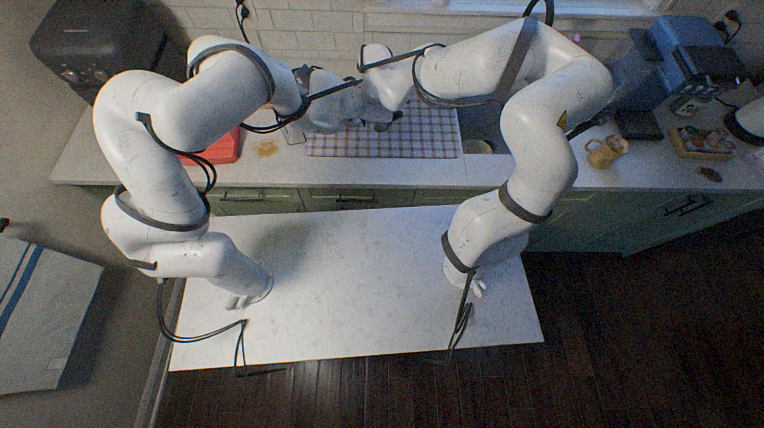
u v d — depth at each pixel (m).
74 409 1.087
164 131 0.367
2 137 0.868
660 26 0.972
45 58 0.819
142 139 0.427
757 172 1.079
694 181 1.057
